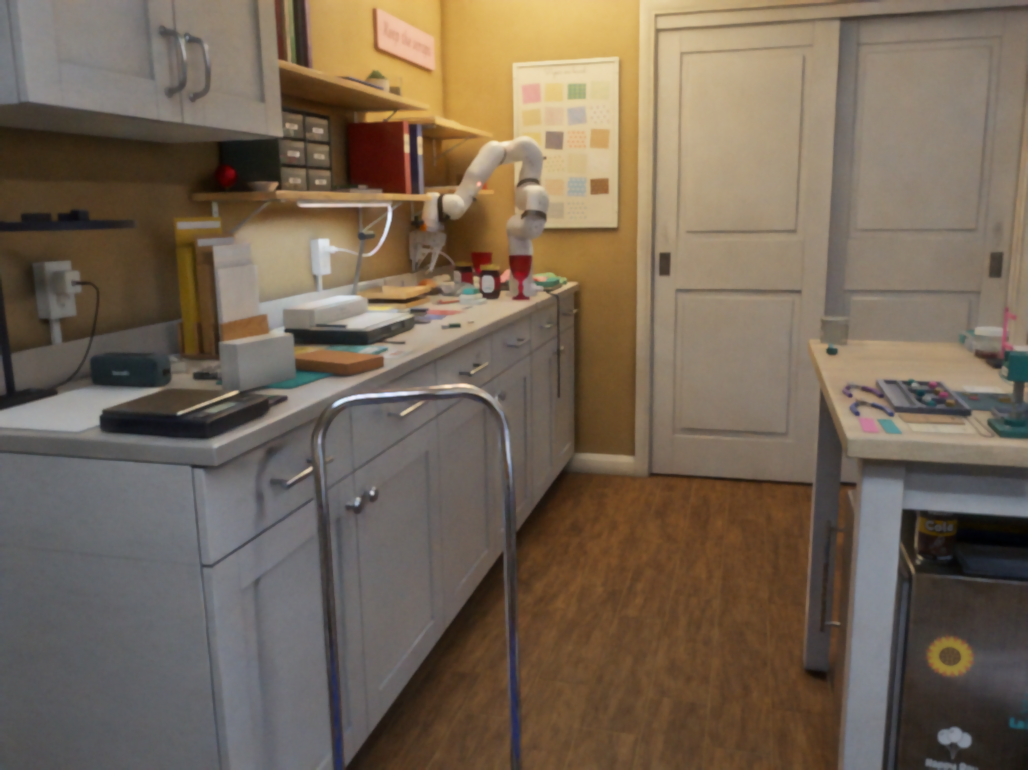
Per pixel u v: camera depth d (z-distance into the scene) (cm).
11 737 150.4
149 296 207.4
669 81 371.2
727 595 280.7
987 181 351.3
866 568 137.7
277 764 155.0
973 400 153.0
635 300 391.3
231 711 138.8
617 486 391.6
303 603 162.2
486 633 258.1
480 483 268.7
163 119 161.9
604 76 375.2
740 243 376.4
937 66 347.6
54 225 137.6
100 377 172.7
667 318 390.9
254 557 143.9
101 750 145.4
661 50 369.6
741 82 363.9
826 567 195.0
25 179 170.7
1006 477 131.1
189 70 168.8
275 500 149.7
